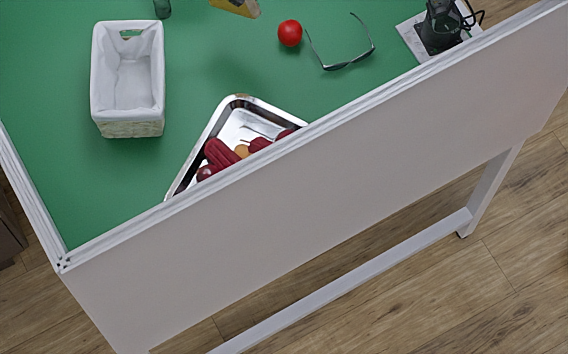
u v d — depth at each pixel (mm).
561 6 1654
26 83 2378
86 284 1592
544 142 3186
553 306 2998
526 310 2994
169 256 1690
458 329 2975
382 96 1598
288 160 1595
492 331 2972
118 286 1683
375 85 2369
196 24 2431
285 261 2117
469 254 3057
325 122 1587
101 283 1626
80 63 2396
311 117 2341
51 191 2281
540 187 3132
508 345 2957
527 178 3143
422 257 3055
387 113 1653
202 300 2035
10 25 2434
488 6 3362
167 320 2025
